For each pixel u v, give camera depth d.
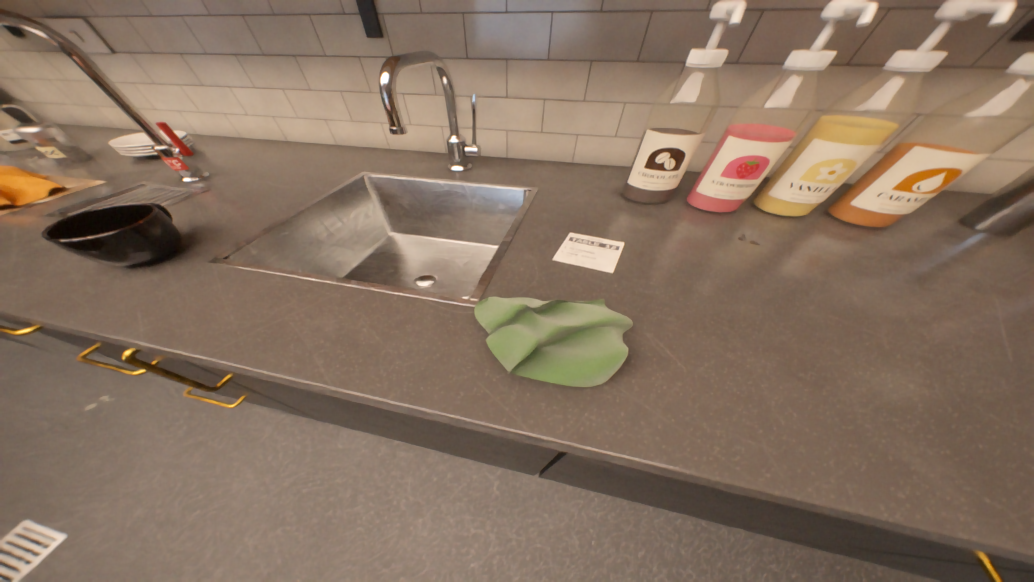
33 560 0.780
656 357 0.302
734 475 0.224
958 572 0.492
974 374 0.286
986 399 0.268
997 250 0.437
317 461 0.951
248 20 0.618
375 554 0.785
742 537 0.807
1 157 0.757
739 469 0.227
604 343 0.288
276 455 0.965
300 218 0.532
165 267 0.417
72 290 0.382
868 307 0.353
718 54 0.380
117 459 0.959
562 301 0.342
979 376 0.285
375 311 0.352
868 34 0.446
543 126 0.656
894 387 0.277
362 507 0.861
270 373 0.291
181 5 0.623
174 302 0.365
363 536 0.813
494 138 0.703
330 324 0.337
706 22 0.473
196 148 0.803
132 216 0.431
